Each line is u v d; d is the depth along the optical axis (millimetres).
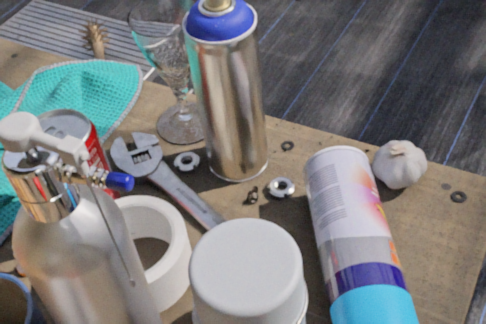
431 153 1801
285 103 1999
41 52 831
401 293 483
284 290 333
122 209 575
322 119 1935
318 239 539
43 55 826
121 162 661
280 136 688
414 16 2248
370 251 501
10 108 726
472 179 624
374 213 532
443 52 2099
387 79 2033
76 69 744
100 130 715
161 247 600
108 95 745
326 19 2285
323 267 522
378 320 461
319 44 2190
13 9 2499
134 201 577
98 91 748
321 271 533
